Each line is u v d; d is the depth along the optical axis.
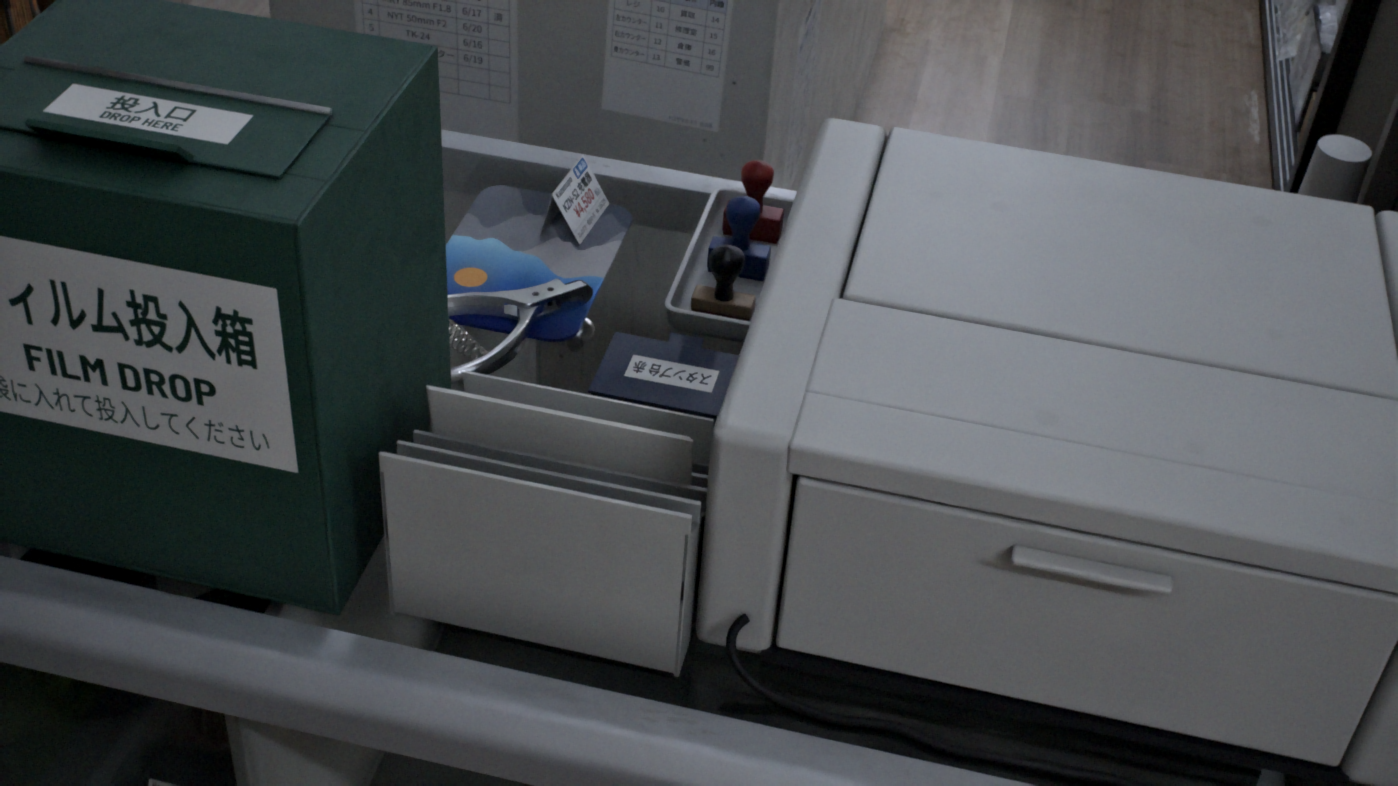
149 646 0.939
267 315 0.823
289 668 0.927
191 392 0.868
